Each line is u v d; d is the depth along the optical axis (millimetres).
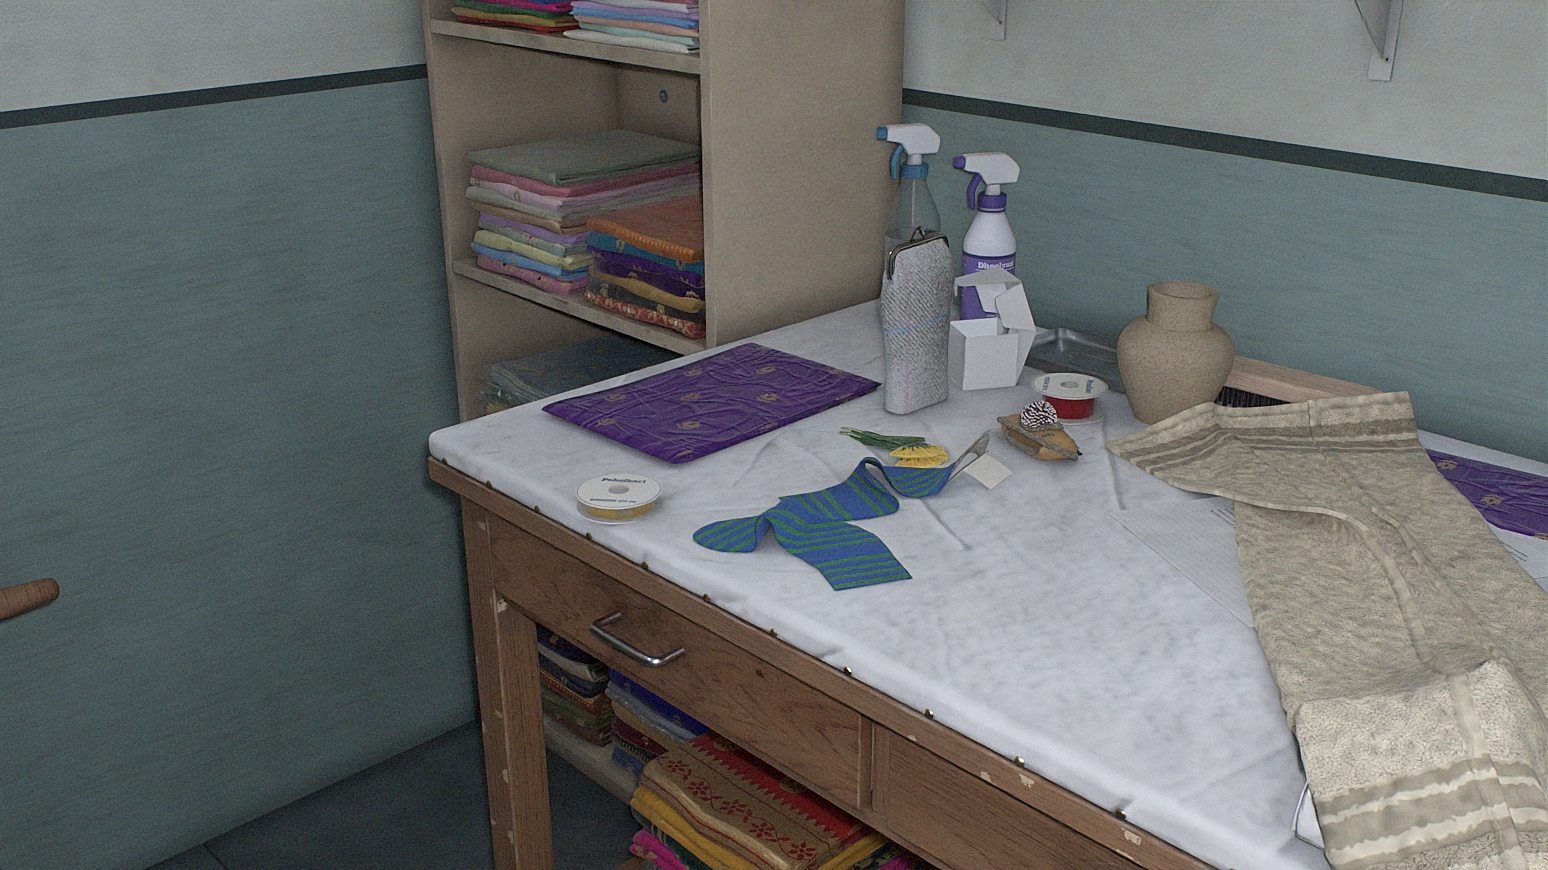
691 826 1602
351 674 2261
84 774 2004
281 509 2099
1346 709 829
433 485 2269
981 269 1675
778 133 1710
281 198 1971
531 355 2217
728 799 1592
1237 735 955
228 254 1941
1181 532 1233
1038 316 1774
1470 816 760
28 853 1980
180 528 2001
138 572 1977
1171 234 1610
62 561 1902
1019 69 1699
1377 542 1135
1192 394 1419
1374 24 1359
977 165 1644
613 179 1970
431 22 2001
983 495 1307
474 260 2131
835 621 1098
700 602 1193
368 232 2073
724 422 1458
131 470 1931
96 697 1985
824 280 1833
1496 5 1308
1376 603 1100
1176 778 912
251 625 2118
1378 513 1245
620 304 1875
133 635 1997
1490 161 1346
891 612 1110
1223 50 1508
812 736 1177
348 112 2003
